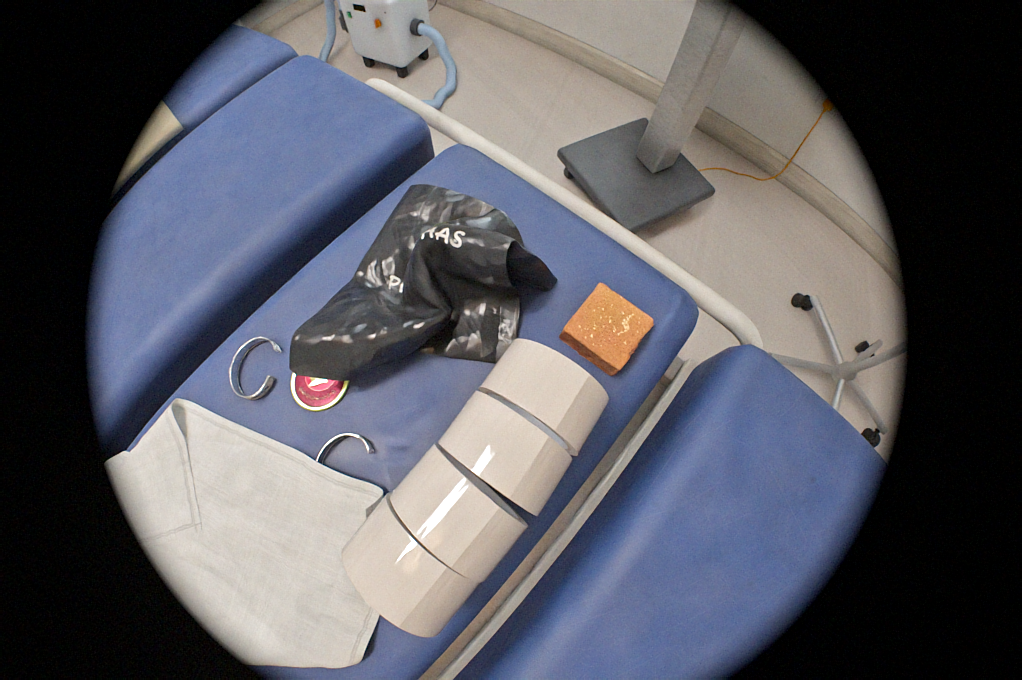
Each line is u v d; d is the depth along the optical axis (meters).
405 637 0.270
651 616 0.274
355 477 0.314
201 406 0.335
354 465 0.318
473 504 0.222
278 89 0.498
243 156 0.449
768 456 0.317
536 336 0.359
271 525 0.297
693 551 0.291
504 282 0.304
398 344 0.307
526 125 1.381
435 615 0.211
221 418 0.330
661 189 1.110
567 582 0.307
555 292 0.375
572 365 0.252
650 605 0.277
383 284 0.376
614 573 0.290
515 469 0.230
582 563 0.312
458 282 0.343
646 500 0.317
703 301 0.441
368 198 0.477
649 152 1.090
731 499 0.305
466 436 0.244
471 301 0.361
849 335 1.079
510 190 0.421
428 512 0.222
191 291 0.380
